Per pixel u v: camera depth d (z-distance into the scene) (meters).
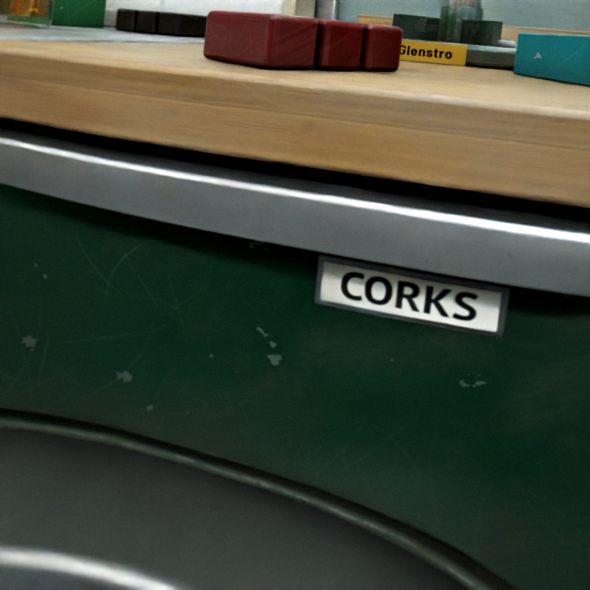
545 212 0.218
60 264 0.283
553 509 0.225
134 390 0.272
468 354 0.233
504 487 0.229
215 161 0.254
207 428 0.262
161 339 0.268
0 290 0.292
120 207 0.236
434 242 0.205
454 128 0.211
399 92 0.217
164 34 0.640
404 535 0.241
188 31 0.650
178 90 0.238
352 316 0.245
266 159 0.229
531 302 0.228
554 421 0.225
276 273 0.254
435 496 0.236
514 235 0.199
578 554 0.223
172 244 0.266
